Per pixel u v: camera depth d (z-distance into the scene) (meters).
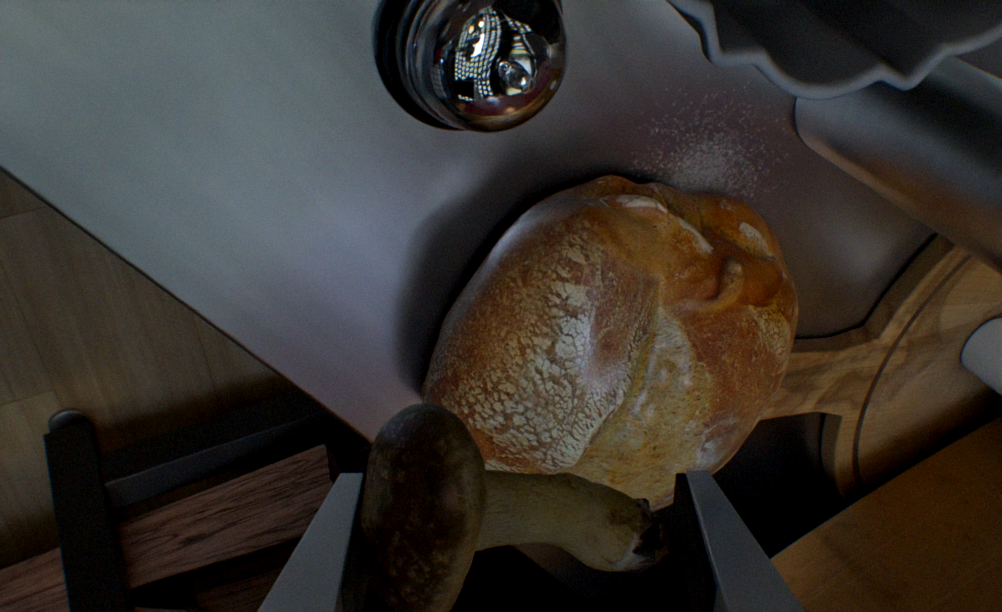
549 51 0.407
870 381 0.679
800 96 0.403
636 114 0.498
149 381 1.469
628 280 0.459
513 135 0.474
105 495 1.305
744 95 0.521
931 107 0.468
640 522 0.195
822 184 0.582
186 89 0.398
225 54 0.397
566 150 0.492
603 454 0.485
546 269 0.457
